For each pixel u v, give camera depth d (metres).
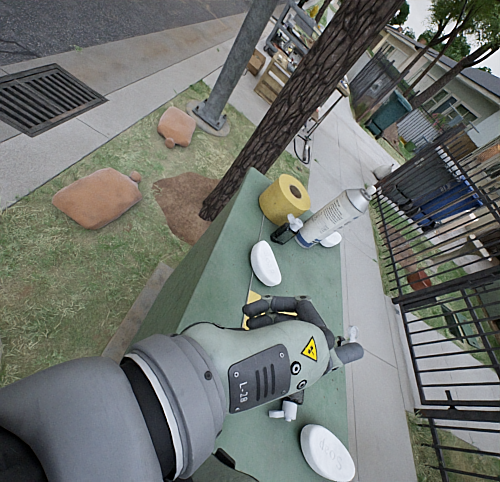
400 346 2.245
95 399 0.087
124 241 1.293
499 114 9.634
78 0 2.137
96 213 1.181
